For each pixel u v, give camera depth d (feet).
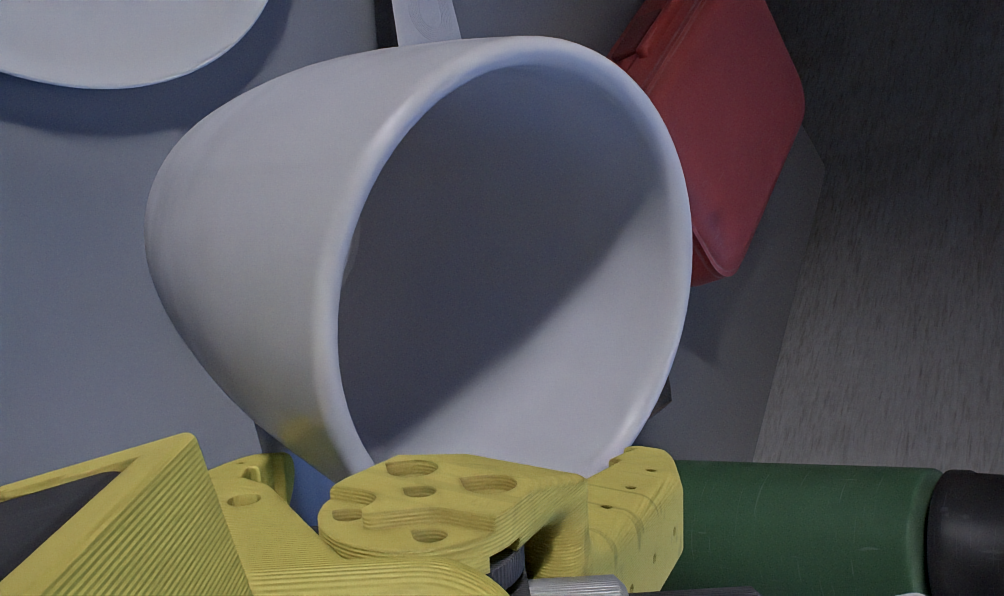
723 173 1.734
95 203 1.074
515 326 0.643
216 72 1.212
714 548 1.430
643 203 0.551
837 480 1.355
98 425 1.051
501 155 0.618
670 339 0.556
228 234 0.444
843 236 2.644
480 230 0.672
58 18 1.033
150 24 1.111
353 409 0.622
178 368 1.131
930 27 3.006
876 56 3.087
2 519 0.165
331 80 0.455
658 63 1.658
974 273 2.279
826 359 2.396
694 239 1.683
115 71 1.049
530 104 0.542
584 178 0.576
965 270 2.302
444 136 0.638
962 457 1.992
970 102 2.670
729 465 1.523
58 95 1.054
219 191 0.465
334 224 0.375
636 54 1.739
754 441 2.221
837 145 2.918
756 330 2.286
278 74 1.286
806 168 2.615
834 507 1.318
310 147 0.411
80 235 1.057
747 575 1.396
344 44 1.381
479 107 0.579
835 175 2.833
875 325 2.367
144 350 1.101
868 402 2.231
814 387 2.362
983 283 2.244
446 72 0.397
